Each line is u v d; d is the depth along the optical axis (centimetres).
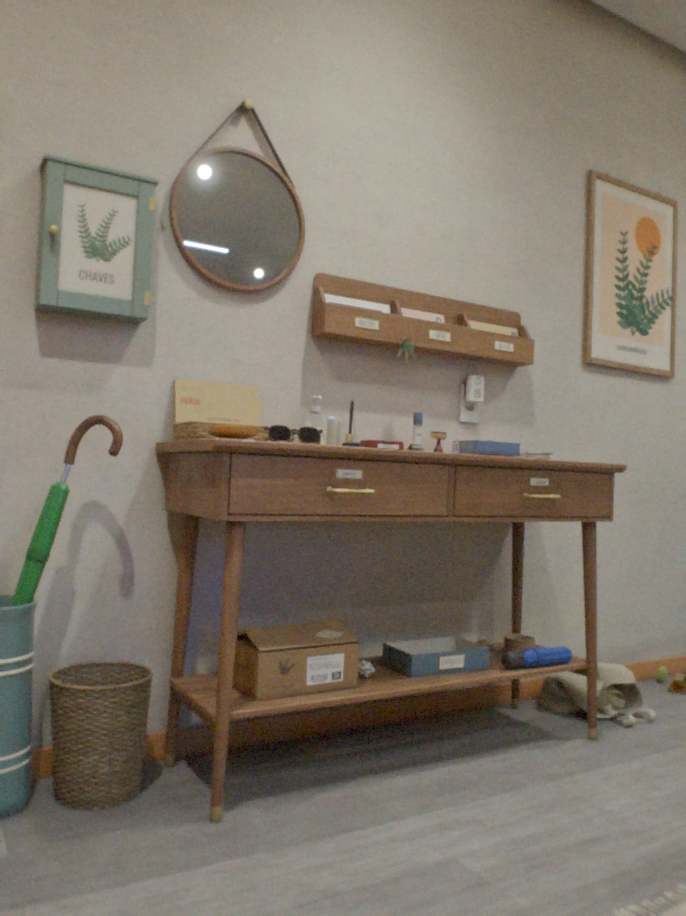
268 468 157.0
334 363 211.0
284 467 158.9
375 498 170.8
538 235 251.8
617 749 204.4
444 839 149.4
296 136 204.3
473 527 237.5
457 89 233.5
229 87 194.1
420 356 226.4
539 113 252.0
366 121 216.1
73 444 164.0
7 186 166.7
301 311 205.5
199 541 190.7
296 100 204.3
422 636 227.4
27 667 153.4
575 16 261.3
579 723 226.2
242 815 156.6
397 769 185.3
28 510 169.6
